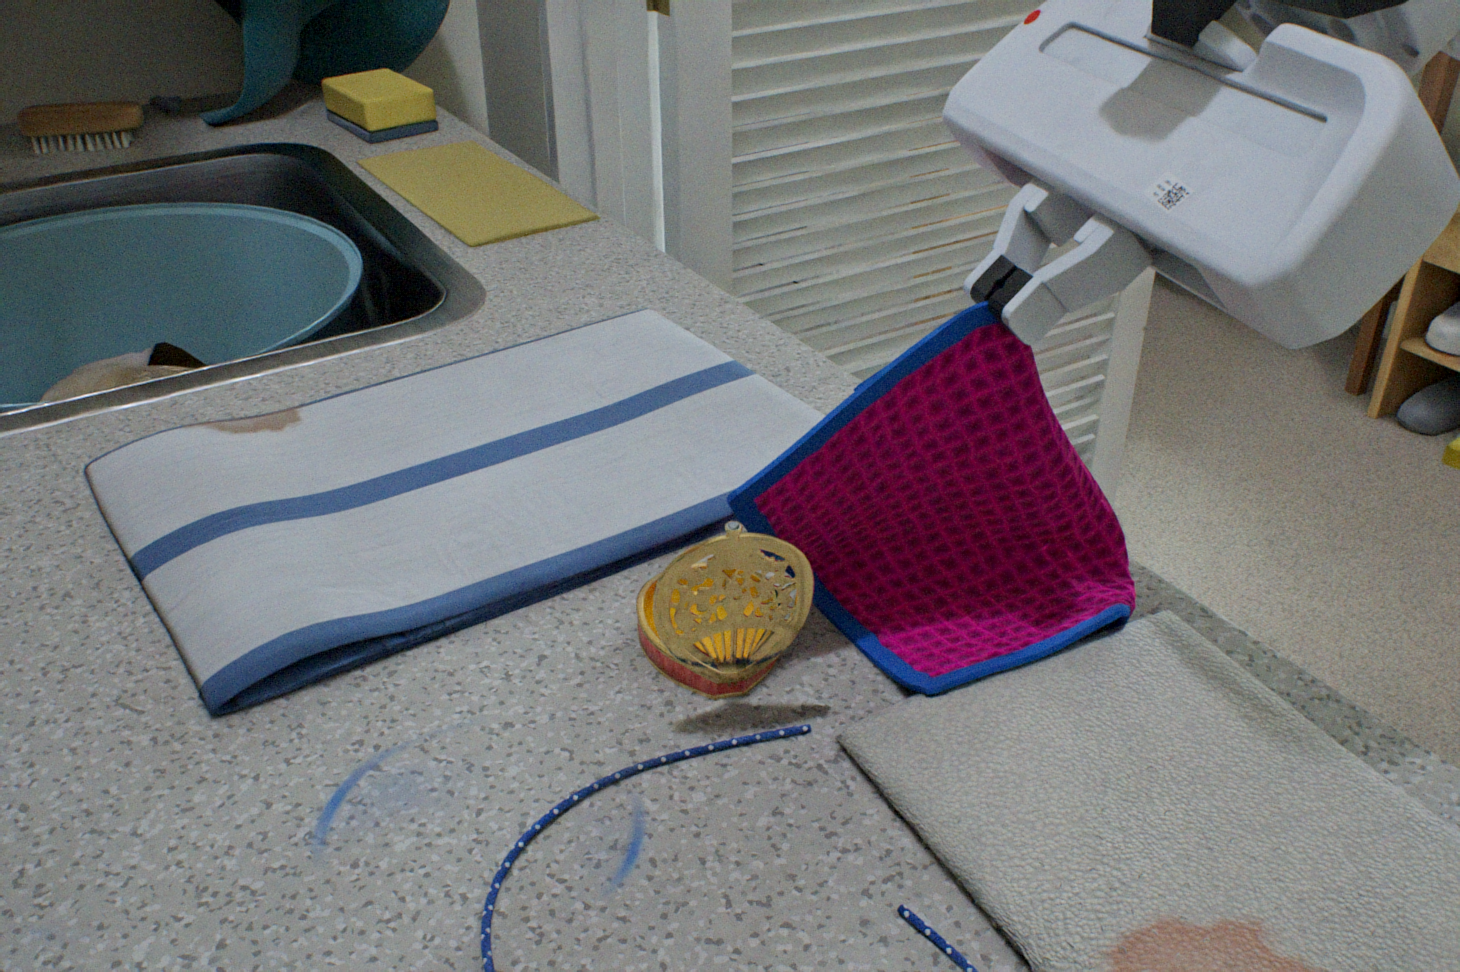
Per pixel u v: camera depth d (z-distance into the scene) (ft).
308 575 1.747
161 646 1.693
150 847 1.402
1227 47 1.360
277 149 3.453
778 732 1.537
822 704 1.593
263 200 3.485
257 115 3.747
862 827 1.423
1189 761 1.458
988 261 1.521
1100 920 1.280
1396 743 1.532
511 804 1.453
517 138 4.256
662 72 4.034
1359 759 1.458
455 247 2.874
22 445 2.138
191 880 1.363
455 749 1.528
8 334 3.146
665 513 1.909
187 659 1.640
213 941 1.297
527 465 2.041
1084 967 1.240
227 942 1.296
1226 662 1.602
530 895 1.345
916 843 1.403
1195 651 1.620
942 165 4.776
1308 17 1.478
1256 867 1.332
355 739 1.543
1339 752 1.467
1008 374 1.550
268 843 1.406
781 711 1.582
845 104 4.438
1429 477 7.722
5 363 3.146
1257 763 1.453
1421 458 7.909
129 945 1.293
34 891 1.351
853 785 1.477
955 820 1.396
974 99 1.655
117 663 1.664
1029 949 1.266
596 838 1.410
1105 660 1.606
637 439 2.109
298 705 1.595
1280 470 7.795
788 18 4.160
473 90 4.365
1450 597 6.718
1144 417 8.357
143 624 1.732
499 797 1.462
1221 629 1.716
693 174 4.151
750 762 1.508
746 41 4.069
